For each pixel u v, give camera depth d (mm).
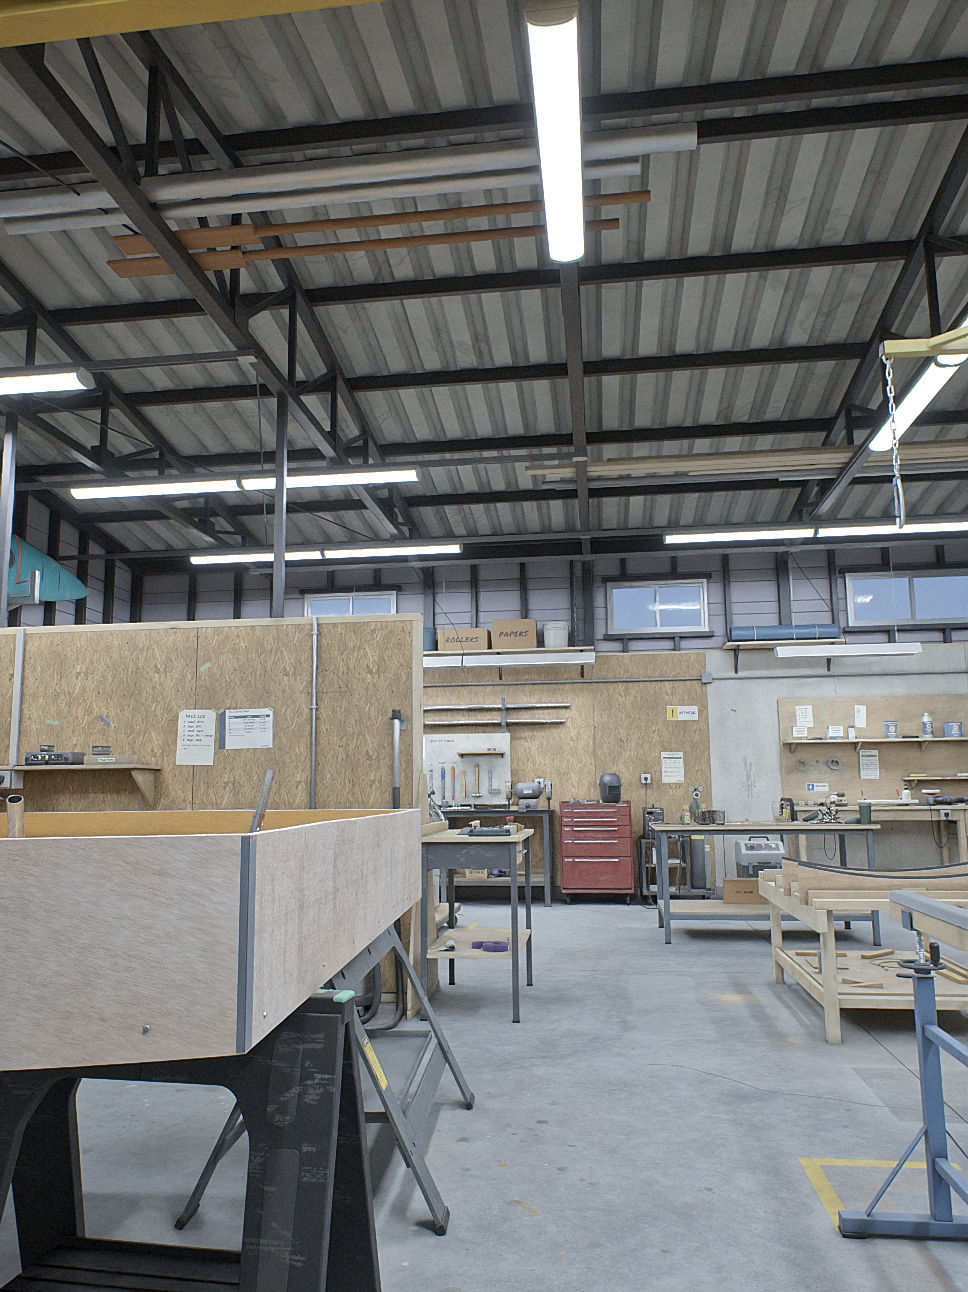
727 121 4588
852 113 4510
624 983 5193
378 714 4997
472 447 7680
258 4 2455
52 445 7976
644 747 9355
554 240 3766
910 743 9013
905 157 4837
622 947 6383
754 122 4569
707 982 5195
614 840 8776
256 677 5116
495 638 9400
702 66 4352
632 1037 4057
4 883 1187
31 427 5819
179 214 3831
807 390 6973
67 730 5215
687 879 8585
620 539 9473
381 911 2265
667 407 7239
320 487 8757
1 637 5348
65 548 9078
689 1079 3461
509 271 5814
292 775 5011
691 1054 3787
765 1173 2608
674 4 3844
